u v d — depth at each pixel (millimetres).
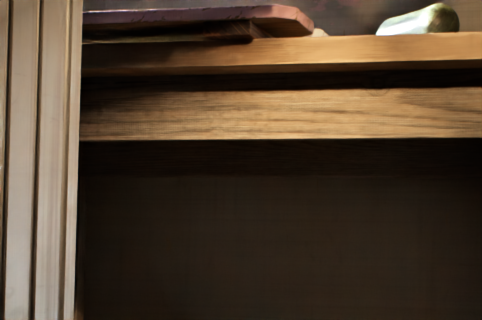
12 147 1201
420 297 2459
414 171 2369
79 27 1255
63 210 1254
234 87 1885
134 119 1932
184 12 1795
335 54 1770
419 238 2459
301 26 1811
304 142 2430
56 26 1234
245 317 2563
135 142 2531
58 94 1239
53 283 1242
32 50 1214
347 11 2497
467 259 2432
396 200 2472
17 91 1203
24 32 1206
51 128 1234
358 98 1831
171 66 1841
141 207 2626
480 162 2334
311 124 1851
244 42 1809
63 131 1252
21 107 1207
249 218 2559
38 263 1228
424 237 2456
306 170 2430
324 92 1845
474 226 2428
